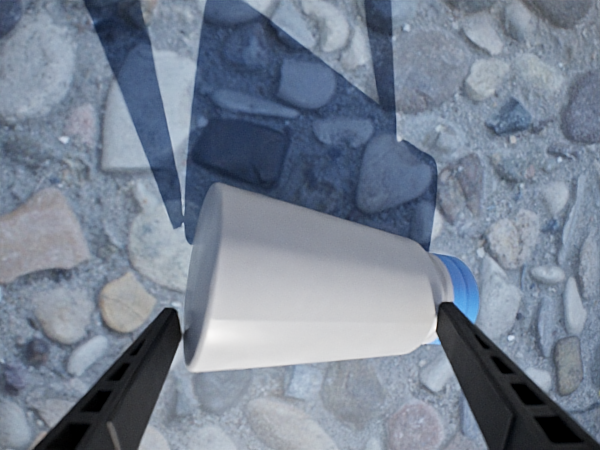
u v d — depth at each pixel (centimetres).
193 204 15.9
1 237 14.8
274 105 16.0
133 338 16.1
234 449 17.4
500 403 8.9
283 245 10.8
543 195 18.6
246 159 16.1
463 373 11.1
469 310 14.3
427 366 18.6
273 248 10.6
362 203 17.1
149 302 16.1
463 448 19.5
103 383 9.7
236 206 10.8
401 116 17.0
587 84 18.3
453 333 11.8
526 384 9.2
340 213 17.0
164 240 15.9
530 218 18.6
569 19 17.8
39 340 15.5
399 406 18.6
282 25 15.7
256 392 17.3
